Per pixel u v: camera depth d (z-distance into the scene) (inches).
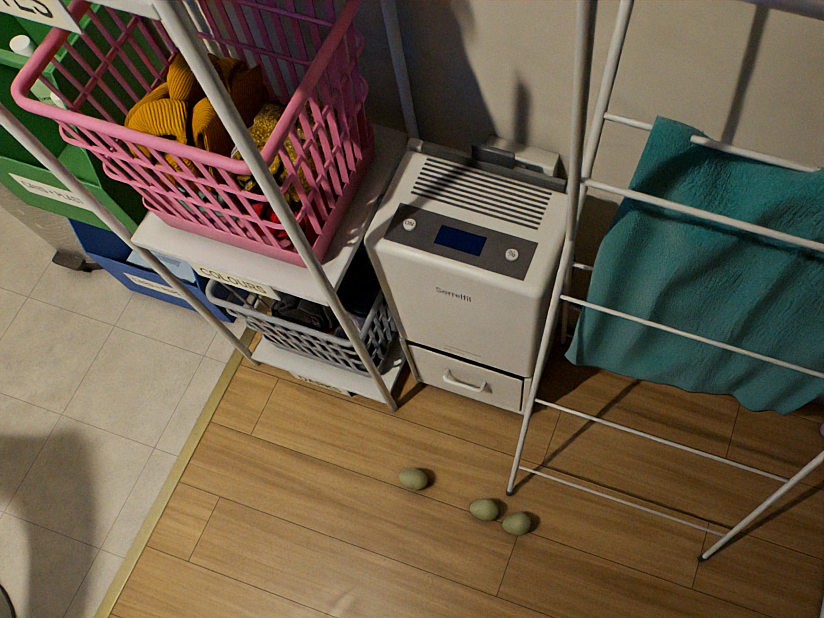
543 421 49.93
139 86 35.65
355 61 27.92
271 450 49.52
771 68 25.13
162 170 26.26
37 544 47.56
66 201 39.24
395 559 46.86
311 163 29.74
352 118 29.98
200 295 48.39
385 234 30.64
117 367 51.84
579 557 46.71
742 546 46.79
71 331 52.88
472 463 48.98
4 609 45.80
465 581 46.31
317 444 49.62
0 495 48.73
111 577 46.75
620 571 46.37
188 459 49.27
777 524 47.24
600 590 45.98
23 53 35.46
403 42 30.30
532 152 33.87
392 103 34.60
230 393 51.01
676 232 23.65
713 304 27.78
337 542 47.29
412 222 30.63
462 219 30.89
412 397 50.69
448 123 34.58
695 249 23.51
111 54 28.14
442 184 31.49
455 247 30.35
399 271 32.45
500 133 33.92
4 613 45.72
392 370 49.26
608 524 47.42
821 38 23.34
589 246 41.01
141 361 51.97
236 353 51.94
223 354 52.06
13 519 48.16
